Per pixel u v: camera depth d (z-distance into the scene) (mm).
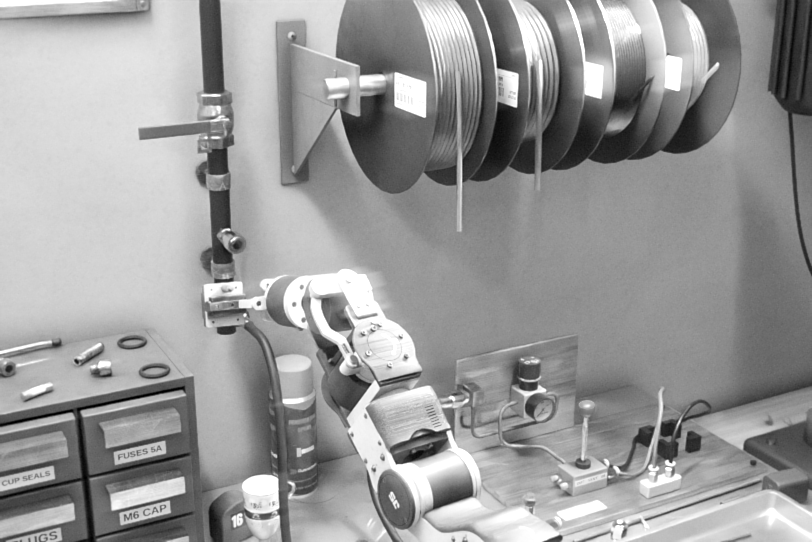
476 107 1353
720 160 1954
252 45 1500
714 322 2065
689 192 1942
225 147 1451
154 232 1513
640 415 1873
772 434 1951
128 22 1415
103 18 1400
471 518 1040
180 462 1398
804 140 2036
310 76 1474
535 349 1750
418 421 1092
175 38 1449
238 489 1667
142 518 1396
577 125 1412
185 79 1471
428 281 1743
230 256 1508
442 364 1803
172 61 1456
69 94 1408
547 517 1580
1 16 1333
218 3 1401
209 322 1235
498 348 1847
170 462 1392
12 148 1395
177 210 1519
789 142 2020
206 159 1517
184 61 1464
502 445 1775
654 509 1619
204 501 1635
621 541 1488
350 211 1643
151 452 1375
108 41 1411
